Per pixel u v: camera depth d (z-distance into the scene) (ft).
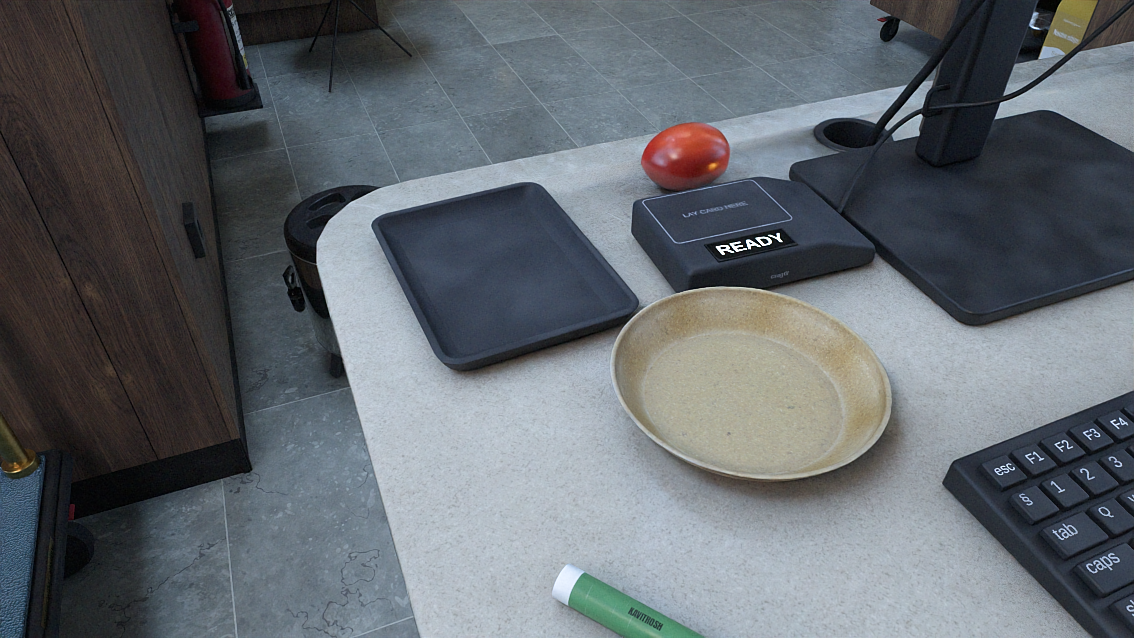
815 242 1.706
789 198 1.844
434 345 1.537
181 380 4.813
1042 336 1.632
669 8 12.224
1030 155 2.119
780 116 2.382
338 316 1.685
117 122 3.826
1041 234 1.840
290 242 5.395
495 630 1.152
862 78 10.274
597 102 9.763
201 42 8.167
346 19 11.401
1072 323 1.662
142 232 4.186
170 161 5.255
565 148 8.888
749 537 1.270
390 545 5.008
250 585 4.799
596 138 9.063
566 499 1.326
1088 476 1.264
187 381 4.833
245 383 6.099
